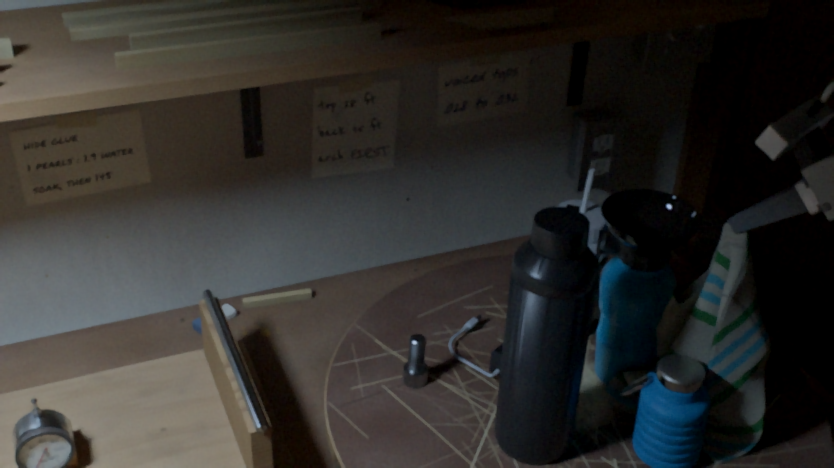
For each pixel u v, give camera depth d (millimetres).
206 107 1226
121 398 1168
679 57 1423
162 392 1179
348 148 1336
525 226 1537
